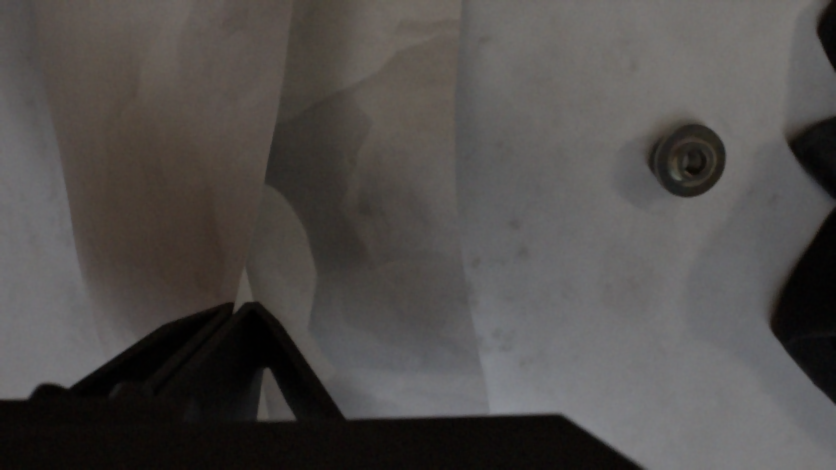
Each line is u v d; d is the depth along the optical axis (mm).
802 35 194
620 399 221
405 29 153
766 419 226
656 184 203
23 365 209
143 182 143
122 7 139
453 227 143
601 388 220
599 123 198
